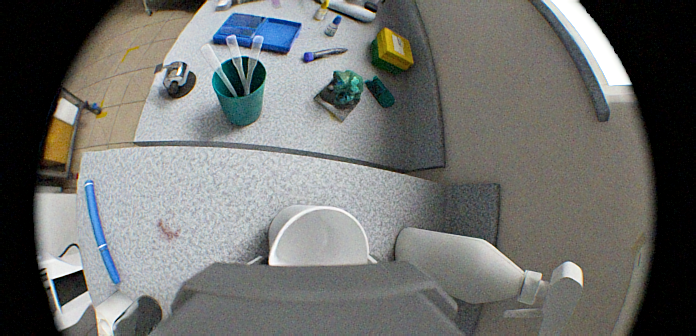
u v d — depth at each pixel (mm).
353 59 343
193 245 144
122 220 98
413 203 269
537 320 137
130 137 532
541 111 144
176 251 134
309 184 198
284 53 274
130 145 542
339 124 337
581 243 98
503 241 223
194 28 167
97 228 70
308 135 312
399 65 350
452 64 287
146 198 115
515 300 184
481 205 249
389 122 392
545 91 125
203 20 171
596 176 74
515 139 199
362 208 229
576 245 106
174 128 201
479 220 252
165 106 184
